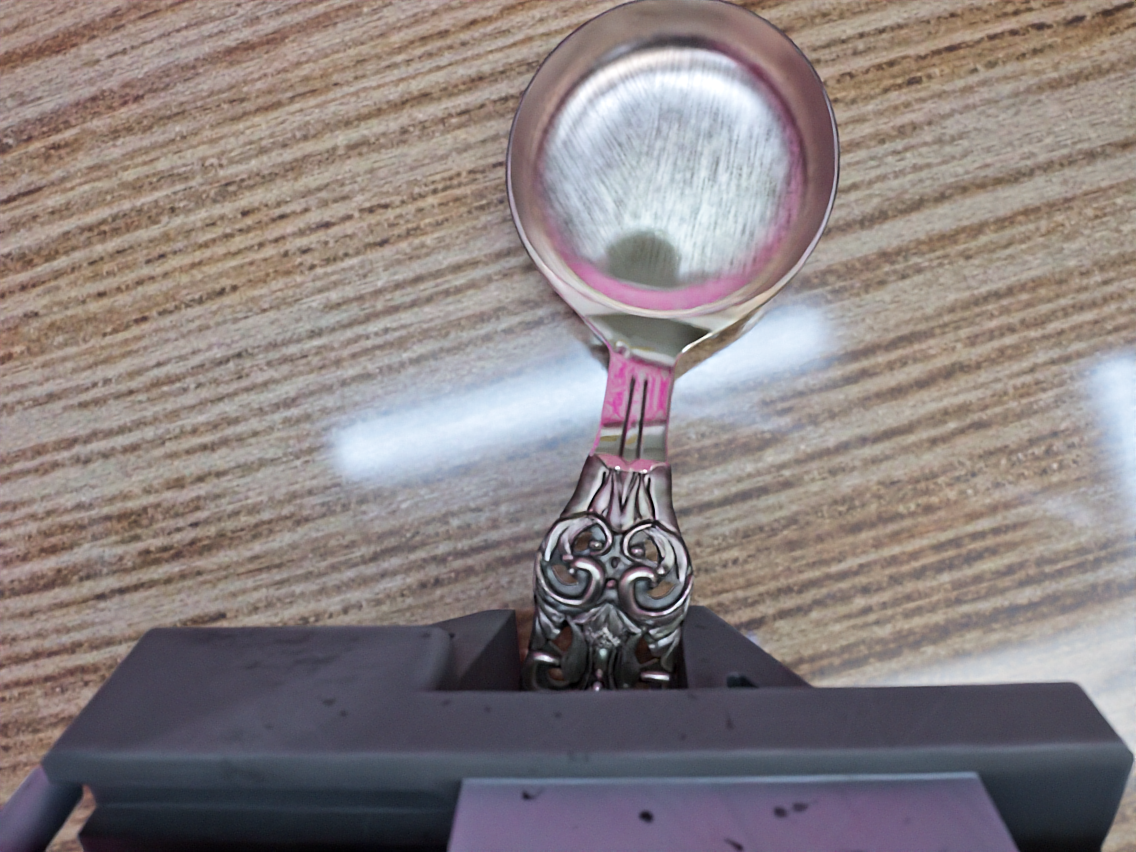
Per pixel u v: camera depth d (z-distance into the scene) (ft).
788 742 0.188
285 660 0.227
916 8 0.449
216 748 0.196
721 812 0.180
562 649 0.417
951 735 0.187
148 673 0.224
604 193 0.442
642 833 0.176
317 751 0.194
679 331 0.389
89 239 0.465
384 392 0.441
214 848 0.210
